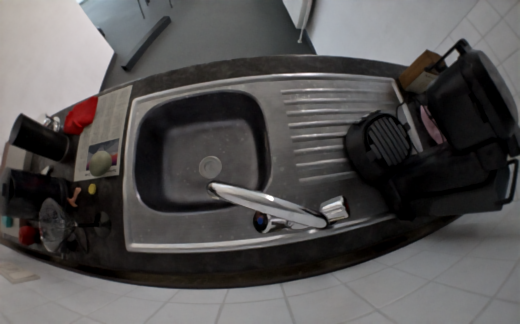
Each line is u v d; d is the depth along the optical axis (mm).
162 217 374
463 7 203
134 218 371
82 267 306
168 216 375
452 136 170
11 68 377
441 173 212
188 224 372
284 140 421
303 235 362
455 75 133
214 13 1758
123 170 393
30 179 243
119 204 375
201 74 467
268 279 311
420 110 455
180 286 296
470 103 124
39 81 656
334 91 457
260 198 167
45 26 543
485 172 133
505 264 73
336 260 333
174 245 357
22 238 264
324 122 431
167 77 467
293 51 1568
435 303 107
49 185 305
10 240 303
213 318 193
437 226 326
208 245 357
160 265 343
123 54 1614
